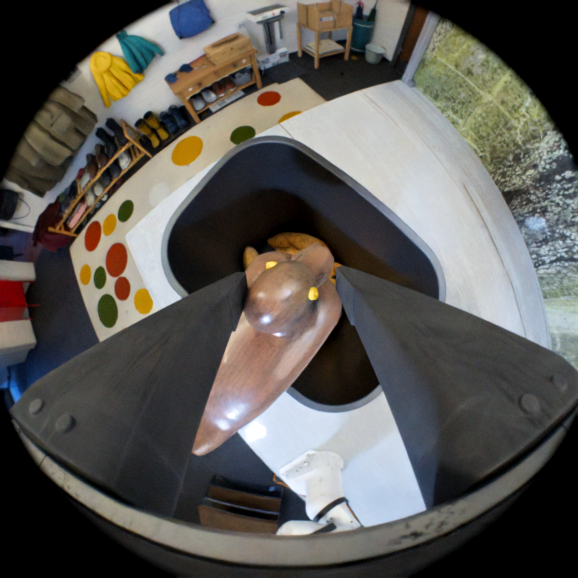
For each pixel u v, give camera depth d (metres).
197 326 0.060
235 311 0.094
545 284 0.553
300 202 0.440
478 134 0.533
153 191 1.552
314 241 0.537
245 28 0.939
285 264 0.101
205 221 0.342
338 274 0.113
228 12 0.755
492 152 0.527
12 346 1.190
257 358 0.128
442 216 0.625
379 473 0.633
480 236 0.615
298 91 1.485
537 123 0.262
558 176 0.298
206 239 0.377
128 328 0.058
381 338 0.059
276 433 0.655
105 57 0.545
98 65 0.568
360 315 0.080
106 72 0.671
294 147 0.273
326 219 0.421
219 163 0.278
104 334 1.581
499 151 0.493
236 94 1.522
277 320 0.097
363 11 0.968
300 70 1.444
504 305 0.607
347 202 0.308
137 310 1.555
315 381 0.328
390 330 0.054
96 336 1.594
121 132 1.194
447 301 0.625
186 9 0.547
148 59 0.803
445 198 0.624
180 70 1.064
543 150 0.305
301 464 0.629
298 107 1.485
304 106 1.482
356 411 0.641
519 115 0.310
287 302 0.095
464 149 0.616
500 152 0.491
